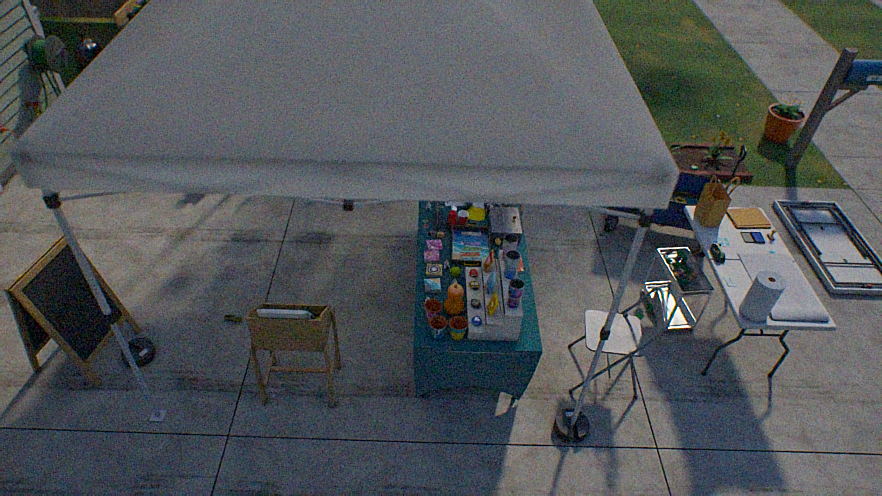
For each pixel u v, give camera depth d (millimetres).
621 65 3308
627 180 2611
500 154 2610
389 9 2932
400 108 2759
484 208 4539
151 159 2585
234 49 2841
